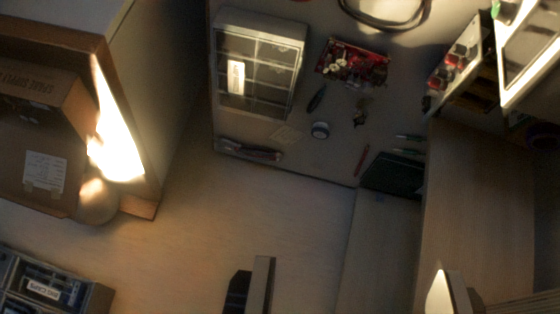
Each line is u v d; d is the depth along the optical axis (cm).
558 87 30.7
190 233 93.4
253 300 11.9
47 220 90.1
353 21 53.2
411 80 60.8
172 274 88.9
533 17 31.4
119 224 92.1
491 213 60.5
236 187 99.4
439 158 63.5
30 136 57.2
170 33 71.0
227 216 96.1
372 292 87.7
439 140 65.0
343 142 82.3
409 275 90.2
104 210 81.5
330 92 68.6
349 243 92.0
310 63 63.2
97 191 80.5
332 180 99.6
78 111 51.6
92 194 79.6
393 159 81.4
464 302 11.9
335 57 57.8
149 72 66.3
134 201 93.3
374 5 49.9
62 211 57.4
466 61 44.6
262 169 102.2
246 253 93.0
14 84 47.9
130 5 51.8
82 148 57.0
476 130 66.8
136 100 64.0
